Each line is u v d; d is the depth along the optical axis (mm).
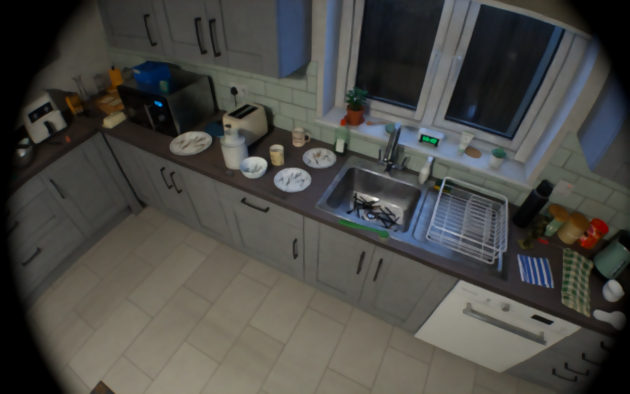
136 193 2366
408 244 1283
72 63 1962
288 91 1695
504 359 1490
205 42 1341
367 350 1802
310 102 1678
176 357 1694
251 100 1872
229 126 1594
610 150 849
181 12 1290
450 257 1239
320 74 1538
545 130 1332
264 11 1110
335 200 1604
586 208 1309
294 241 1617
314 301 2022
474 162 1481
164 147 1715
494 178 1462
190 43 1397
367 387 1646
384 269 1441
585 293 1105
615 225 1273
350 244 1450
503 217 1304
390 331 1895
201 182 1727
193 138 1782
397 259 1342
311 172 1607
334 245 1522
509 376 1687
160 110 1641
